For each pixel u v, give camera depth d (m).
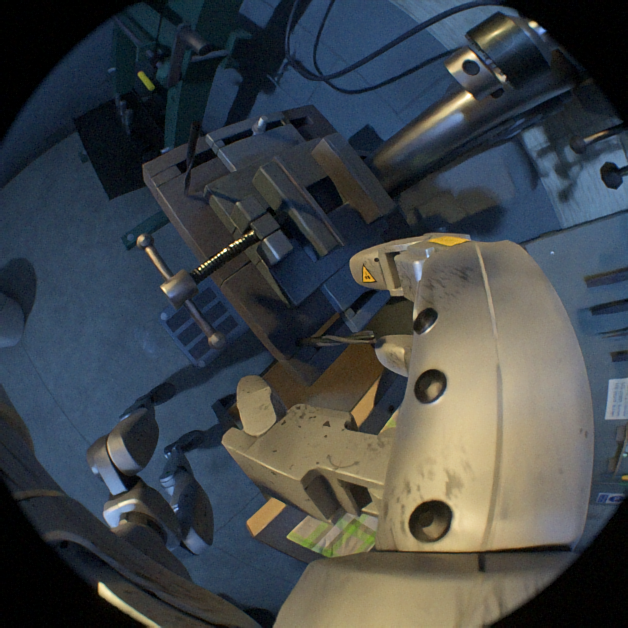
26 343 0.662
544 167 0.357
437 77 0.383
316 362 0.262
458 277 0.054
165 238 1.056
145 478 0.848
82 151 0.806
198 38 0.212
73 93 0.571
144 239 0.165
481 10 0.192
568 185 0.336
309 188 0.277
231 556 0.925
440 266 0.063
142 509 0.288
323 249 0.228
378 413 0.362
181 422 0.984
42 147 0.663
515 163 0.403
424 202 0.639
